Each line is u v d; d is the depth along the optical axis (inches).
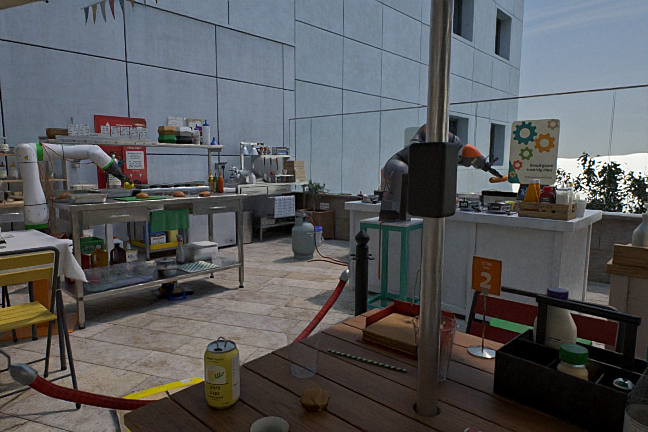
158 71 222.08
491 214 120.16
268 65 274.89
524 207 114.41
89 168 201.72
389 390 34.03
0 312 83.14
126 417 30.35
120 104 209.53
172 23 225.35
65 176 188.08
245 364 38.27
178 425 29.37
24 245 91.46
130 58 211.11
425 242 29.56
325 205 267.67
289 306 139.94
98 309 136.15
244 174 261.06
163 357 103.03
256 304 141.75
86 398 36.35
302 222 204.89
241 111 262.60
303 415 30.61
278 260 205.42
